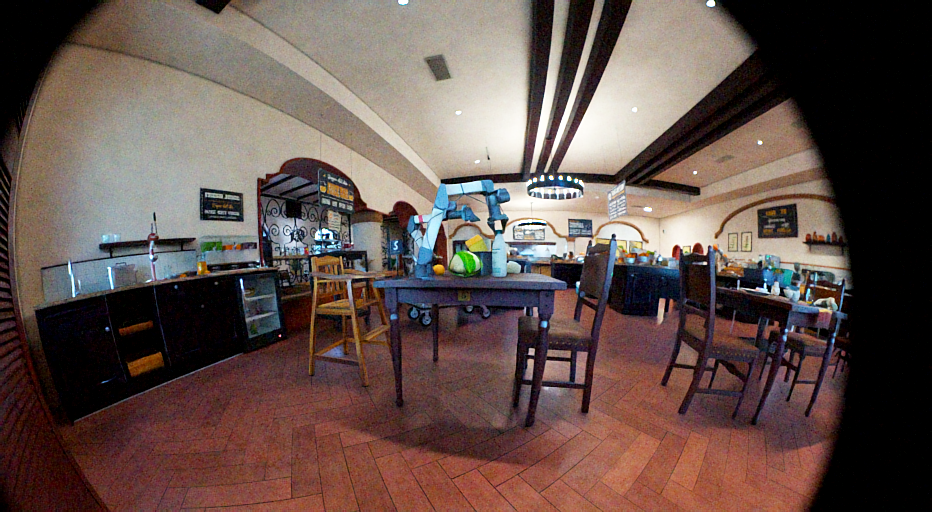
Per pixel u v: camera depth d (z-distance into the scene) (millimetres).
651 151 3398
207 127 1886
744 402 693
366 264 3321
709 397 901
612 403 1168
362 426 1230
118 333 1267
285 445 1049
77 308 824
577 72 2137
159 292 1474
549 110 3355
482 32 1796
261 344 2559
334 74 2589
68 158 626
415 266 1144
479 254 1321
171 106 1385
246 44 1337
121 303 1419
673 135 2456
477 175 7600
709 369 961
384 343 2115
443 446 1055
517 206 10206
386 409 1390
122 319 1435
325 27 1642
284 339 2901
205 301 1912
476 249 1372
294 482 826
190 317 1772
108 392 1061
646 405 1058
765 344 1004
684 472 544
